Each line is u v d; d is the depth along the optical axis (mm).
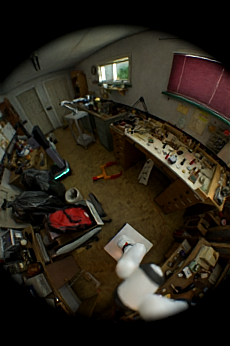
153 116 1245
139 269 234
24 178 788
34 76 1214
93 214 758
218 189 550
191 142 952
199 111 670
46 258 591
